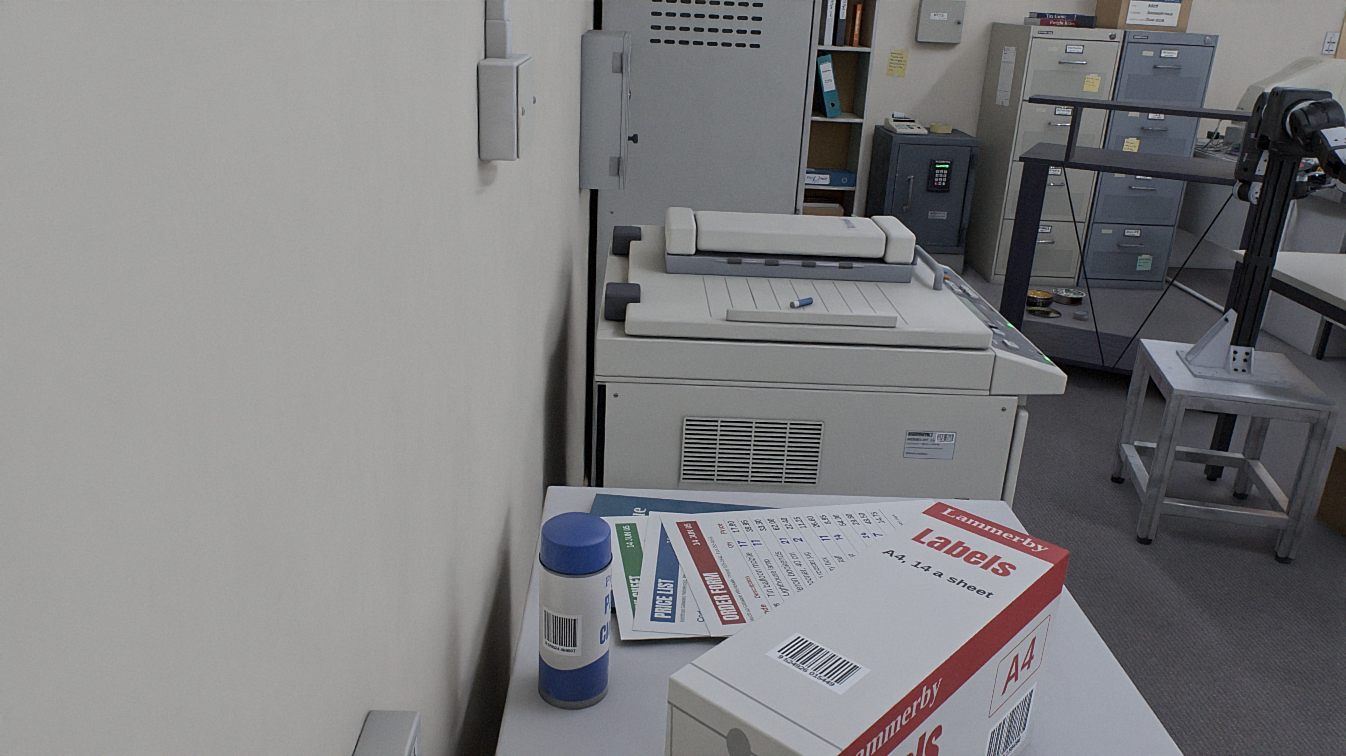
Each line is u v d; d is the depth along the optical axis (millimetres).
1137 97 5293
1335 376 4423
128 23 253
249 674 353
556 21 1495
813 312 1452
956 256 5726
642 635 855
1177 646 2476
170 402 284
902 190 5582
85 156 236
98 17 239
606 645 775
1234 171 3812
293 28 373
